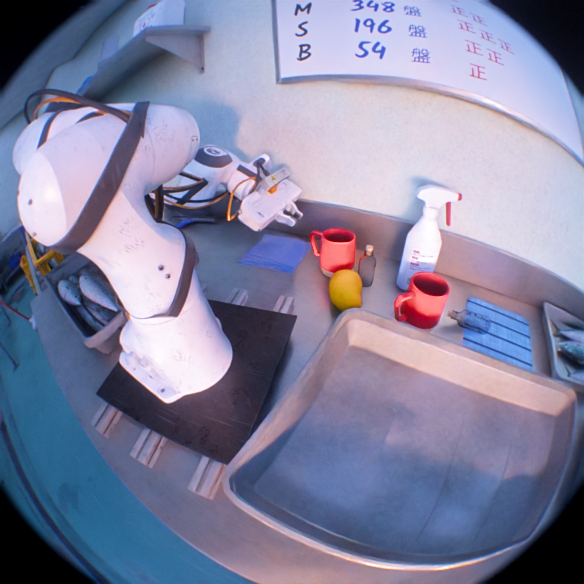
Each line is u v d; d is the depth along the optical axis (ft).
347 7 1.001
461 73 1.010
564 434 0.560
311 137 2.046
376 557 0.504
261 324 1.563
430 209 1.488
